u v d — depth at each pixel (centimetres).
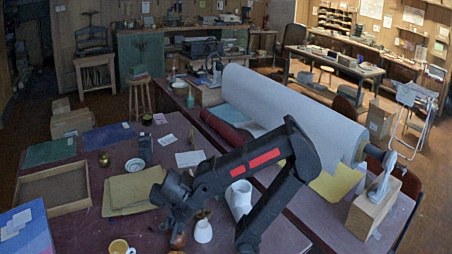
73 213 81.1
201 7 509.7
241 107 140.1
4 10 349.1
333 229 82.9
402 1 466.3
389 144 304.5
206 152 124.7
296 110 106.6
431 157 291.9
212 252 75.8
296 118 106.4
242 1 564.3
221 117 153.4
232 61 339.7
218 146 130.0
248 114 136.0
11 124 287.6
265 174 109.1
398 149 306.5
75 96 386.9
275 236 82.7
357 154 86.5
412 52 473.5
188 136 136.7
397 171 119.9
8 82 313.7
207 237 78.3
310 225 84.6
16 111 324.3
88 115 239.0
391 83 489.3
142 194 90.5
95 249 70.4
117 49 383.0
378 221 80.0
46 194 85.5
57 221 76.4
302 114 104.0
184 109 161.3
